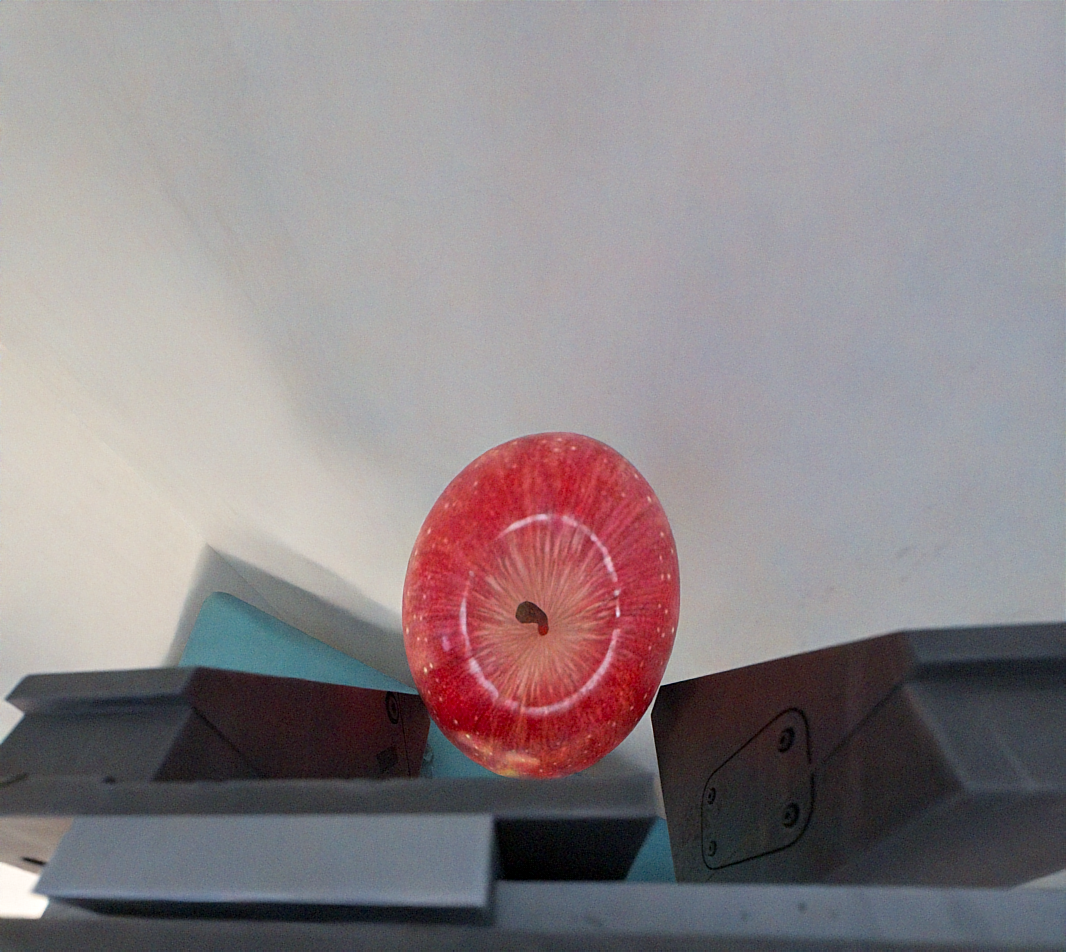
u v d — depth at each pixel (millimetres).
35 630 305
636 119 67
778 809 55
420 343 117
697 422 101
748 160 66
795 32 55
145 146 107
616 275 85
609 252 83
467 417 131
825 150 62
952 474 87
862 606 122
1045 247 60
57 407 264
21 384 248
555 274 90
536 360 107
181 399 198
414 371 126
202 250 125
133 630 358
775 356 84
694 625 163
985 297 66
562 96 69
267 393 166
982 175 58
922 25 51
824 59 56
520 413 121
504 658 95
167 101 96
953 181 59
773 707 56
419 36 71
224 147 99
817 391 86
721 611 150
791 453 97
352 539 237
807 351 81
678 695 98
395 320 115
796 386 86
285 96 86
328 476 195
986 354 71
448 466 153
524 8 64
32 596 295
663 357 93
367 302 115
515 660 96
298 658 325
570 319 95
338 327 125
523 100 71
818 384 85
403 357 124
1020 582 98
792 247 71
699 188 70
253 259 120
